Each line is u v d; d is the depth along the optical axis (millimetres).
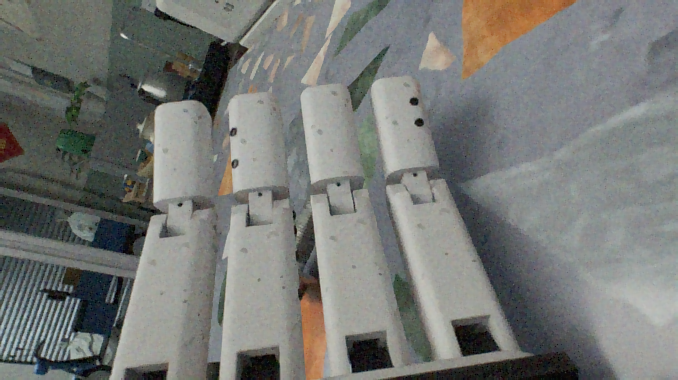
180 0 600
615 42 94
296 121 256
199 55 1631
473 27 138
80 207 3518
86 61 1994
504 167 110
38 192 3450
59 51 1946
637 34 90
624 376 74
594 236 86
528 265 96
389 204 111
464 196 120
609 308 79
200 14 625
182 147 109
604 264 82
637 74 88
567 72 102
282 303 84
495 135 116
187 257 93
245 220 100
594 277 83
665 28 85
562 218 93
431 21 161
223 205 347
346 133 111
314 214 102
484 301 82
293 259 94
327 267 90
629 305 77
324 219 99
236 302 85
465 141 126
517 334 94
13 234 359
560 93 102
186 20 654
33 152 3445
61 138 2014
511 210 105
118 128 2042
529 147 105
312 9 295
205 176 108
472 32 138
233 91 452
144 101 1222
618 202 83
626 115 87
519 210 103
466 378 57
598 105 93
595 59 97
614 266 81
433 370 63
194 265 92
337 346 77
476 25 137
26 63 2242
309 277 164
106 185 3695
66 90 2458
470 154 122
